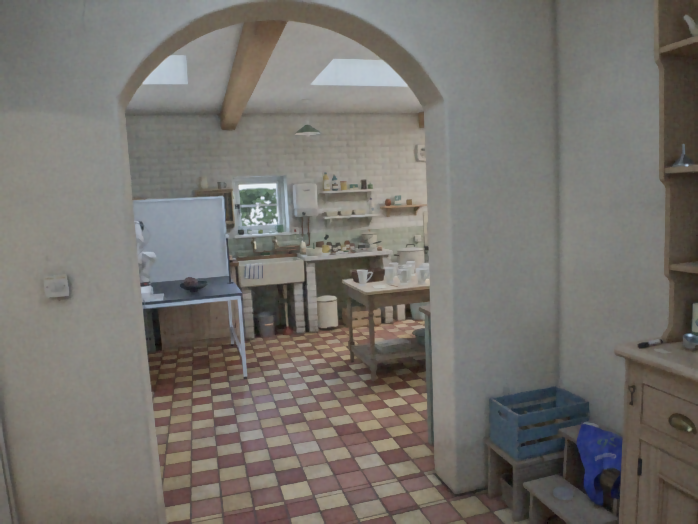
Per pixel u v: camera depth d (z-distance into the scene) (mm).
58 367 2002
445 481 2686
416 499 2584
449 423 2590
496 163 2469
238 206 6383
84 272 1997
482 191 2461
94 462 2074
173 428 3568
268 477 2867
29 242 1930
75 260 1984
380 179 6667
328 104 5799
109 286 2029
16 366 1957
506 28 2416
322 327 6160
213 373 4736
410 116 6704
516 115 2475
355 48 3694
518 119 2480
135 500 2136
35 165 1911
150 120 5812
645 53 2005
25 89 1875
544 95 2509
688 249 1790
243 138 6128
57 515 2051
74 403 2032
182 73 4474
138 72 2031
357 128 6517
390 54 2403
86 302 2010
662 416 1672
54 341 1989
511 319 2578
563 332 2636
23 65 1865
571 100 2439
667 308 2012
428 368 3097
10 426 1970
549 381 2684
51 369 1995
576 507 2073
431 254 2641
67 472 2047
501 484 2516
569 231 2534
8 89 1858
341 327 6255
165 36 1998
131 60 1971
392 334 5817
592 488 2064
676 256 1777
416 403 3820
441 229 2510
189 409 3902
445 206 2449
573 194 2484
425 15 2295
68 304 1991
